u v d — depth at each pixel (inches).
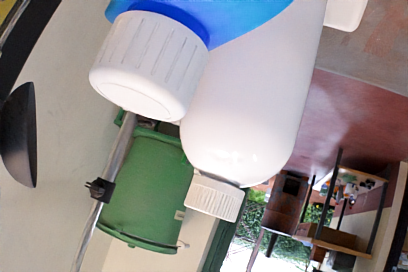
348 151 103.66
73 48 29.41
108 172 21.49
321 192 141.66
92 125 36.87
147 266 48.20
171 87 3.20
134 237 35.71
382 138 81.75
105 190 21.03
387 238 85.64
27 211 29.10
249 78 5.50
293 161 145.43
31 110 4.60
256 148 5.40
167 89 3.17
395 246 83.20
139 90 3.12
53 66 27.52
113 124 41.50
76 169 36.09
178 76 3.25
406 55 44.97
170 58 3.17
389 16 38.74
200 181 5.92
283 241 414.08
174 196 38.71
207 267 51.57
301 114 6.08
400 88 55.15
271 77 5.52
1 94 10.00
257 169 5.63
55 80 28.42
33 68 25.08
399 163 92.08
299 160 139.73
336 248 93.47
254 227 425.56
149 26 3.13
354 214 129.83
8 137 3.37
